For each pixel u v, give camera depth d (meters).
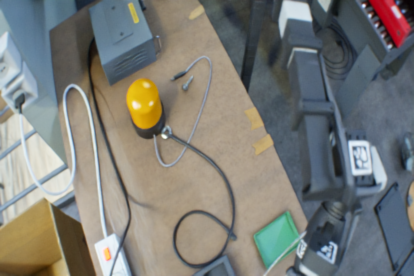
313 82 0.321
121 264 0.582
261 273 0.610
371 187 0.267
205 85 0.770
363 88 1.129
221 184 0.681
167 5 0.872
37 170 1.404
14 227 0.830
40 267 1.242
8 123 1.506
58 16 1.108
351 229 0.337
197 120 0.732
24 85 0.562
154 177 0.688
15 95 0.562
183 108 0.748
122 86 0.773
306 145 0.303
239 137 0.720
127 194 0.674
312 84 0.320
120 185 0.674
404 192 1.400
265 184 0.679
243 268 0.615
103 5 0.769
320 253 0.326
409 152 1.404
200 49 0.811
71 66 0.802
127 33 0.726
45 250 1.113
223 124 0.732
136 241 0.637
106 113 0.746
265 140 0.715
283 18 0.369
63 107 0.755
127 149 0.712
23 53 0.546
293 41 0.330
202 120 0.736
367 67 1.063
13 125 1.500
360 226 1.355
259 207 0.661
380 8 0.962
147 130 0.688
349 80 1.214
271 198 0.668
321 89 0.317
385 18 0.954
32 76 0.607
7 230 0.814
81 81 0.782
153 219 0.654
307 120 0.306
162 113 0.701
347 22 1.138
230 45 1.742
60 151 0.909
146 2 0.879
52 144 0.856
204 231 0.645
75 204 1.418
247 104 0.751
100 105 0.754
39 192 1.362
